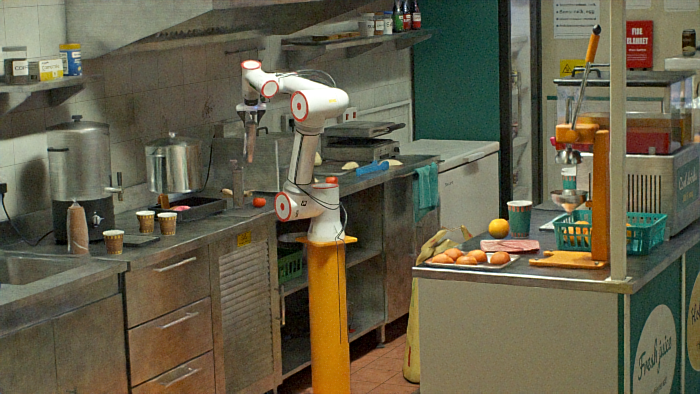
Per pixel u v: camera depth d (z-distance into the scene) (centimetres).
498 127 851.4
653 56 871.8
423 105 871.3
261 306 599.4
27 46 550.3
